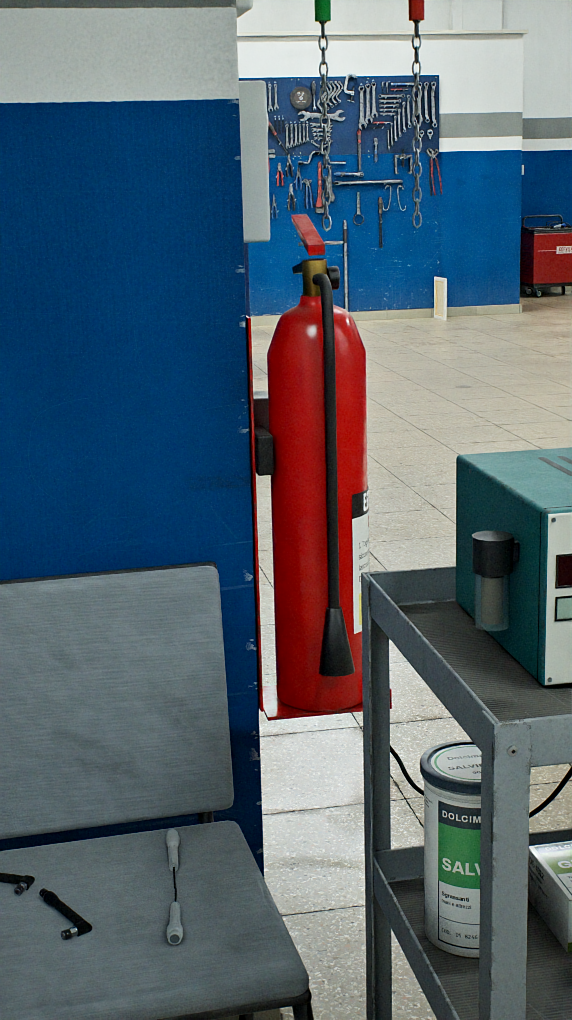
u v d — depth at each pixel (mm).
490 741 1131
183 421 1850
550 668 1284
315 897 2532
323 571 1889
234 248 1809
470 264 11916
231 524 1897
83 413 1822
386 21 13018
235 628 1934
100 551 1871
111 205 1766
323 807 2886
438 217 11748
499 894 1157
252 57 11167
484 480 1411
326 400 1812
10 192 1739
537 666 1295
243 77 11191
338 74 11327
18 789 1762
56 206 1754
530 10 13248
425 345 10134
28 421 1811
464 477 1476
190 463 1866
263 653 3809
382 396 7963
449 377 8599
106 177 1757
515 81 11615
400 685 3549
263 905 1624
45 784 1770
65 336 1794
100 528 1864
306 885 2575
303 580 1897
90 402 1821
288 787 2983
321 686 1929
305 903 2512
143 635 1785
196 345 1829
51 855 1756
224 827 1819
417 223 11726
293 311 1848
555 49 13382
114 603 1773
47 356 1796
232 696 1957
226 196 1791
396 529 5062
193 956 1523
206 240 1799
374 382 8481
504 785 1133
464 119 11610
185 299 1812
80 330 1796
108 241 1776
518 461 1457
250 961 1510
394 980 2268
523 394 7904
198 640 1802
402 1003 2206
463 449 6437
